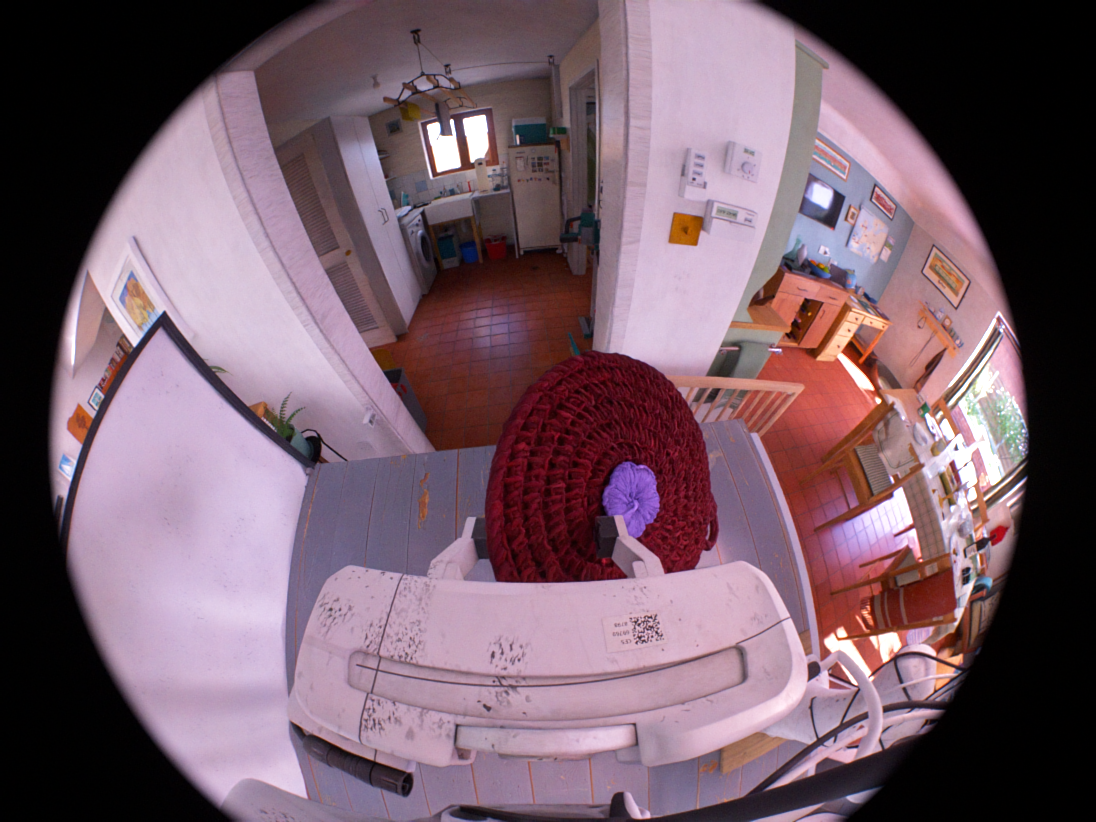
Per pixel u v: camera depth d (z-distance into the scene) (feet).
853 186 2.233
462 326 7.871
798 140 0.810
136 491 0.451
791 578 1.443
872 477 2.734
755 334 2.982
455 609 0.297
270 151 0.791
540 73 4.220
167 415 0.743
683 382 2.974
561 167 7.280
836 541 3.658
